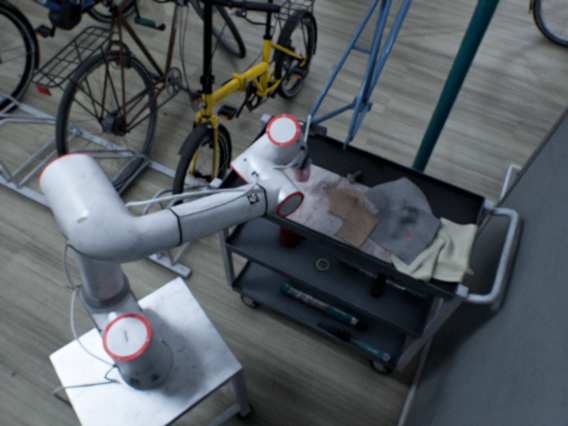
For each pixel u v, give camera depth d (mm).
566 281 853
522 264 1163
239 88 2188
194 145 1943
